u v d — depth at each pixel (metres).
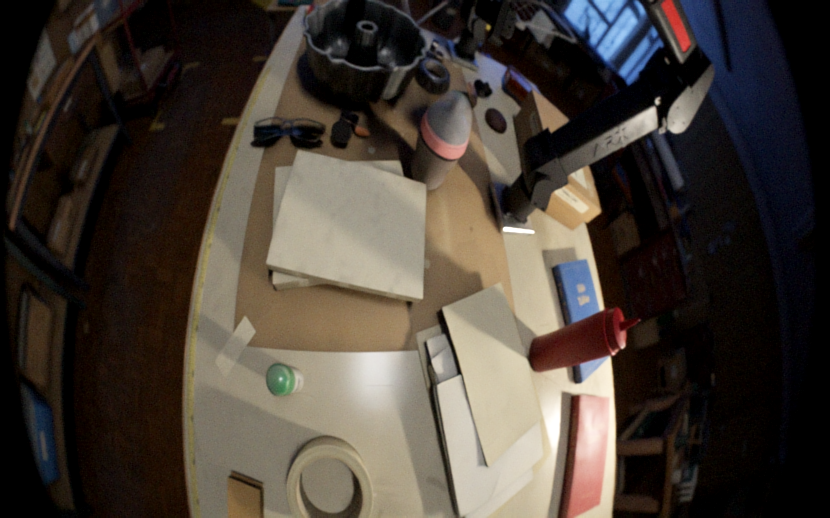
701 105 1.719
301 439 0.249
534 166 0.351
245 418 0.231
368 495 0.213
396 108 0.469
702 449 0.496
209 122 1.084
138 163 0.816
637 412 1.372
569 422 0.373
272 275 0.299
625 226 1.935
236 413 0.228
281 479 0.222
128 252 0.688
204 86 1.140
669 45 0.120
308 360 0.283
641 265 1.711
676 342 2.356
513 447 0.306
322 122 0.402
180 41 1.174
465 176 0.467
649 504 0.592
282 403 0.255
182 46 1.167
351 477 0.252
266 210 0.322
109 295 0.566
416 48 0.454
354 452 0.241
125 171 0.756
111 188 0.678
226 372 0.238
